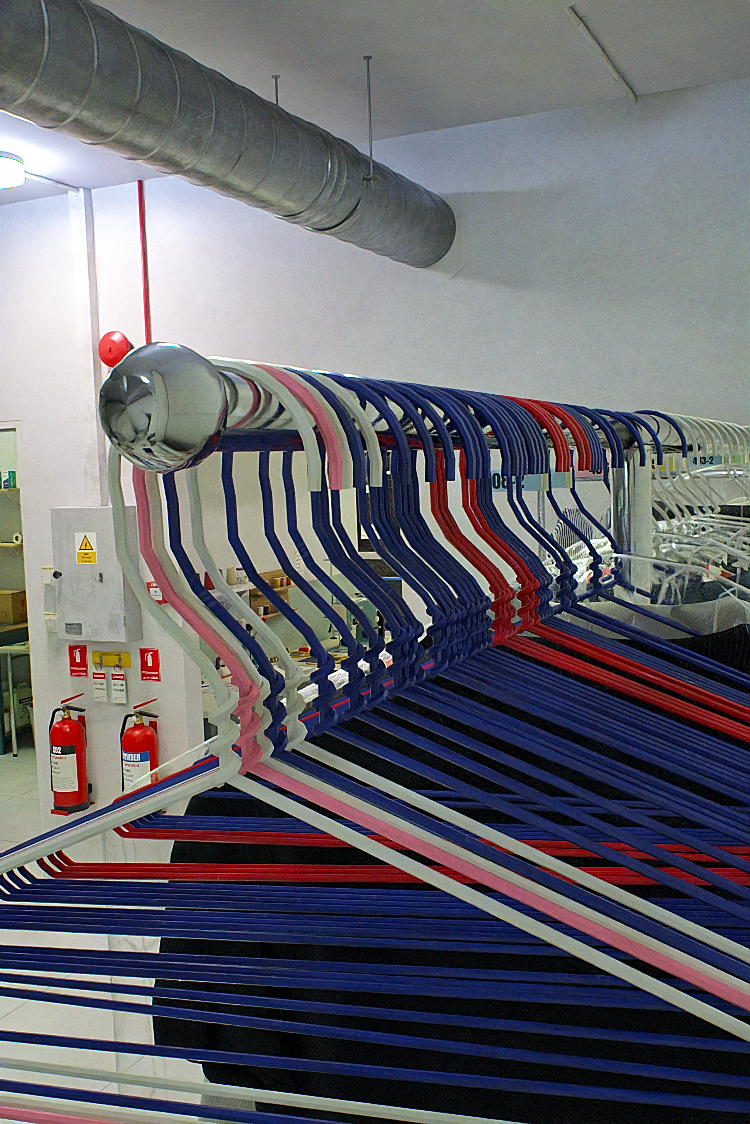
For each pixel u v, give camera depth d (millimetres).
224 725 258
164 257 4397
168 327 4420
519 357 3825
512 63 3250
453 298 3906
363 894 443
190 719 4583
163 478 281
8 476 7521
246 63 3175
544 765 598
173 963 383
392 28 2958
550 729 595
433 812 280
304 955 677
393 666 348
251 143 2647
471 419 353
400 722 624
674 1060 588
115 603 4518
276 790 656
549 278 3756
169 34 2944
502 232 3810
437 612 381
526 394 3827
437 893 438
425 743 317
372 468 276
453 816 279
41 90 2059
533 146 3737
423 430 309
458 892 245
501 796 563
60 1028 3693
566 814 307
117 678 4655
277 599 305
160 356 229
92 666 4740
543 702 386
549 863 273
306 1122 287
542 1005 610
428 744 317
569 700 405
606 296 3681
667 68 3336
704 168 3514
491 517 495
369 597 350
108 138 2308
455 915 419
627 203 3625
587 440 473
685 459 1012
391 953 659
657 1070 306
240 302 4270
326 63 3198
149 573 4569
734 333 3522
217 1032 694
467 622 409
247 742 268
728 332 3529
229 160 2618
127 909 432
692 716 437
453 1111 645
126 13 2800
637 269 3631
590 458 474
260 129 2668
